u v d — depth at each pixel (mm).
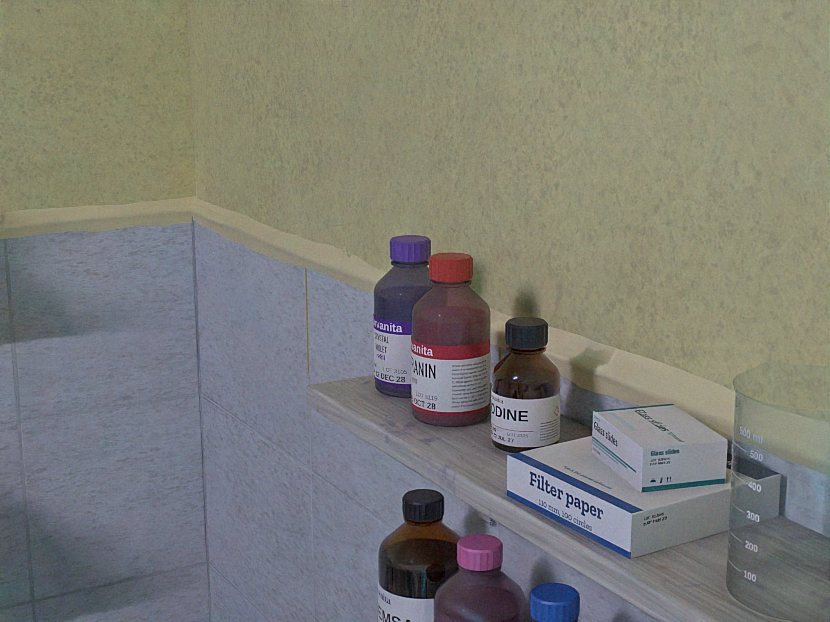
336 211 1503
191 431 1934
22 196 1764
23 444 1819
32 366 1804
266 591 1799
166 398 1906
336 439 1550
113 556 1915
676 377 1028
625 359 1080
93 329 1834
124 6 1778
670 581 827
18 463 1821
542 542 918
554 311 1159
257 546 1808
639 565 850
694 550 871
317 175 1534
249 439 1786
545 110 1134
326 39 1472
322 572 1630
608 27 1050
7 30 1711
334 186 1500
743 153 938
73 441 1852
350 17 1418
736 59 932
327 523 1600
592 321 1115
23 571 1855
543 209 1154
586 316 1121
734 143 945
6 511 1827
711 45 951
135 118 1815
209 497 1950
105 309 1837
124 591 1934
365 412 1151
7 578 1846
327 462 1579
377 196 1413
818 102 872
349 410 1159
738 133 940
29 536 1850
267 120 1634
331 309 1519
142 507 1921
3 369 1786
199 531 1972
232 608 1923
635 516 853
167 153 1846
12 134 1741
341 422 1173
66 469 1855
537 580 1215
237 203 1750
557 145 1124
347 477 1537
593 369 1095
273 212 1652
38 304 1791
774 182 916
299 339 1606
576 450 966
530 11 1138
